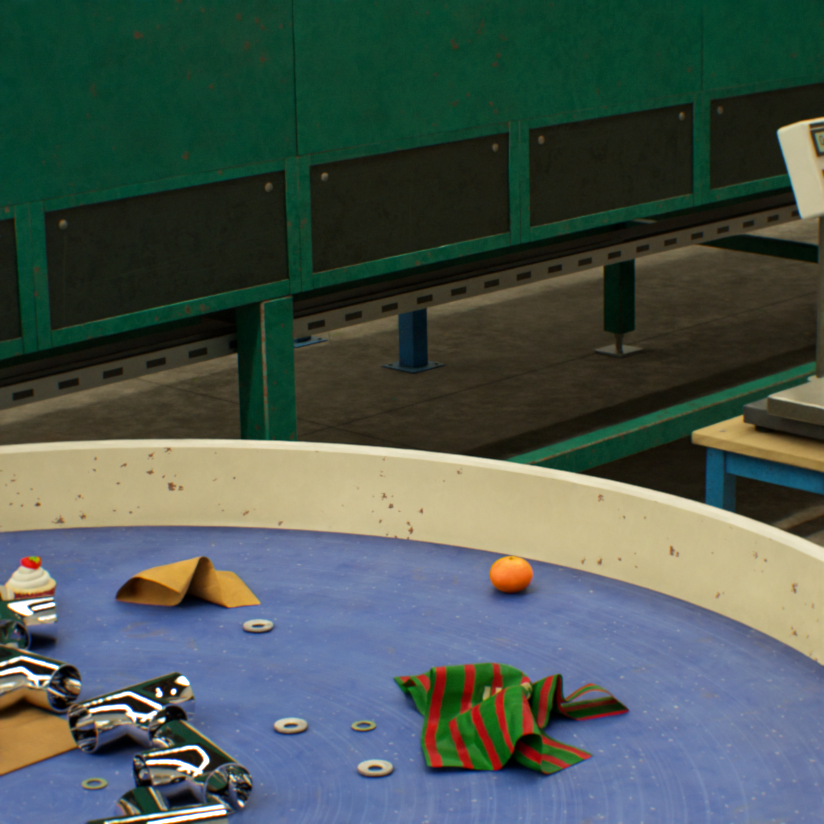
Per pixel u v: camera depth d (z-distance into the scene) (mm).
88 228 3879
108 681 2800
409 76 4364
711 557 3019
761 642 2883
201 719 2678
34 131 3756
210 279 4098
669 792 2449
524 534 3239
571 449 4914
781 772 2490
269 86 4112
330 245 4297
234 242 4123
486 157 4564
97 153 3859
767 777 2479
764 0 5138
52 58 3755
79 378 4023
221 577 3125
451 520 3300
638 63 4851
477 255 7149
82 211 3863
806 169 3942
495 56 4527
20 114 3729
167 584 3024
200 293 4086
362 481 3357
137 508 3415
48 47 3745
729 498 4093
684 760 2531
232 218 4110
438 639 2923
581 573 3161
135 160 3921
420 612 3023
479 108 4519
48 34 3740
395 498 3338
